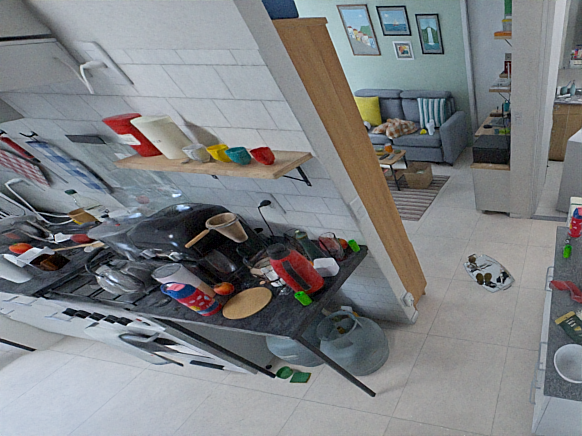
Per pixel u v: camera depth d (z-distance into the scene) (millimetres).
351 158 1243
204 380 1808
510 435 1551
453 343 1974
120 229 1296
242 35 780
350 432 1575
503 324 2083
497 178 2775
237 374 1833
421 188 3578
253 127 997
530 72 2019
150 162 988
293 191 1213
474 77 3862
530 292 2306
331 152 1108
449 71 3813
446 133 3673
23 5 811
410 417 1626
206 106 964
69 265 1346
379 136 3876
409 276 1966
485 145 2656
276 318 1098
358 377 1806
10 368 1890
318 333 1535
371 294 1827
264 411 1664
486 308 2194
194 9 751
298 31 921
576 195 2915
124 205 1522
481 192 2940
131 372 1855
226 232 1097
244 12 750
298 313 1114
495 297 2274
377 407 1670
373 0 3368
